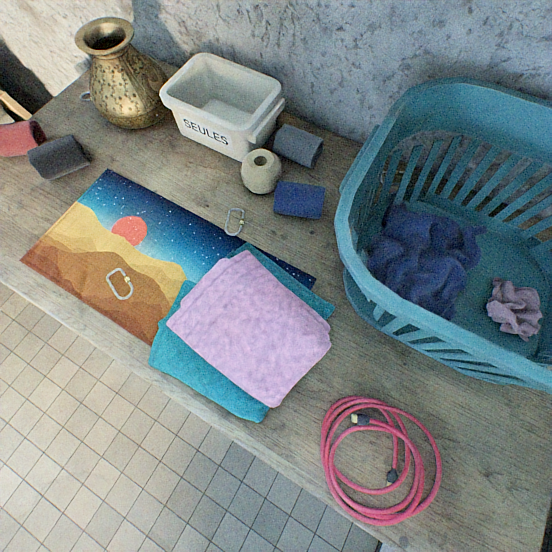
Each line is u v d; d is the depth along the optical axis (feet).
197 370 1.334
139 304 1.557
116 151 1.951
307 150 1.738
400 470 1.282
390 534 1.201
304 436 1.332
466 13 1.199
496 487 1.256
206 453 3.539
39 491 3.412
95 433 3.627
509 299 1.469
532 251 1.558
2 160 1.931
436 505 1.235
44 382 3.848
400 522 1.215
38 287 1.605
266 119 1.709
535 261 1.620
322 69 1.699
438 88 1.231
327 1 1.403
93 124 2.041
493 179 1.472
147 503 3.362
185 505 3.352
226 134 1.729
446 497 1.245
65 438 3.609
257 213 1.766
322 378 1.422
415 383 1.411
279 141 1.784
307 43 1.626
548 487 1.255
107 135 2.003
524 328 1.423
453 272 1.470
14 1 2.645
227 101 2.073
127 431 3.632
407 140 1.792
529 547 1.182
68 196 1.822
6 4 2.741
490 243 1.666
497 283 1.503
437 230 1.575
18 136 1.804
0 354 3.984
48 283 1.613
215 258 1.651
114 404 3.745
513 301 1.465
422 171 1.495
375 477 1.273
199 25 1.879
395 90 1.584
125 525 3.289
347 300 1.564
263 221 1.746
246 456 3.524
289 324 1.214
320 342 1.175
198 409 1.377
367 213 1.527
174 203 1.792
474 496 1.245
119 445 3.577
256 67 1.932
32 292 1.595
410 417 1.337
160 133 2.006
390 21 1.345
